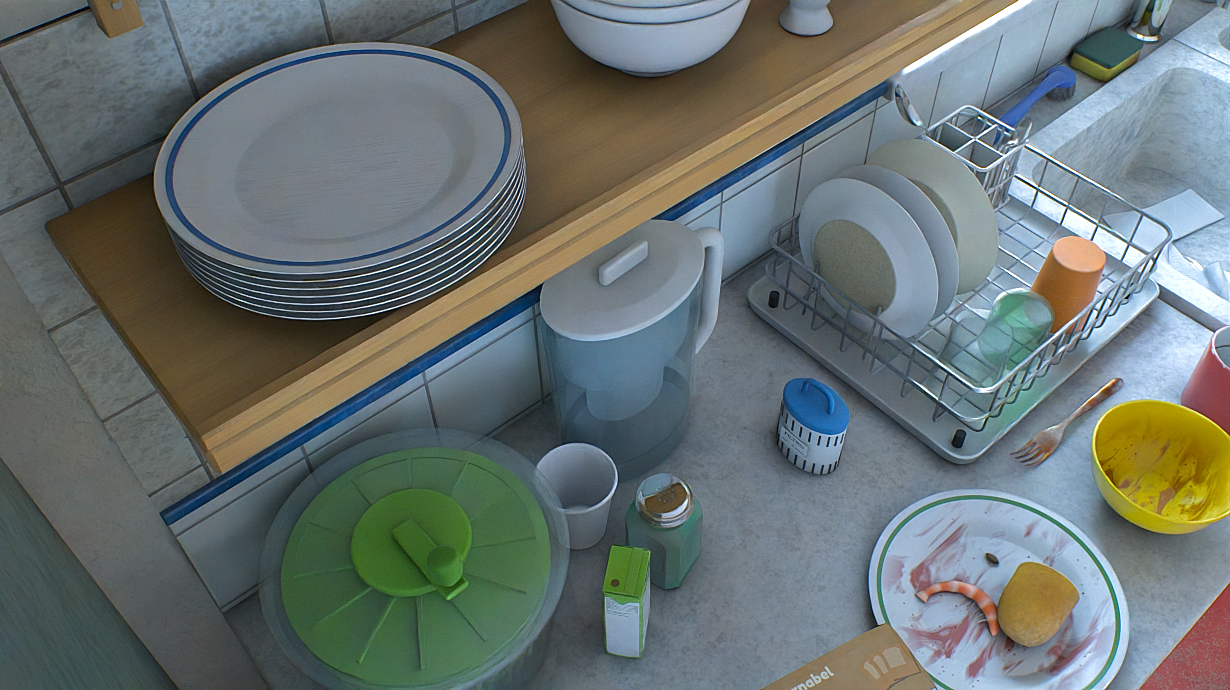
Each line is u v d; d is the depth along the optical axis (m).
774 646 0.980
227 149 0.638
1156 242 1.557
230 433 0.546
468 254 0.593
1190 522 0.981
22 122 0.619
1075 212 1.277
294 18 0.700
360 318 0.605
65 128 0.639
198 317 0.607
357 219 0.600
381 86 0.677
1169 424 1.085
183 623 0.989
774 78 0.753
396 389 0.990
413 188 0.617
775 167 1.210
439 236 0.569
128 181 0.688
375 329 0.583
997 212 1.365
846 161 1.313
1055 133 1.454
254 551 0.987
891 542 1.029
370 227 0.596
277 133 0.654
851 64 0.743
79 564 0.827
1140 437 1.097
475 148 0.628
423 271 0.577
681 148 0.702
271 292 0.568
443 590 0.831
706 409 1.165
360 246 0.571
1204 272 1.514
